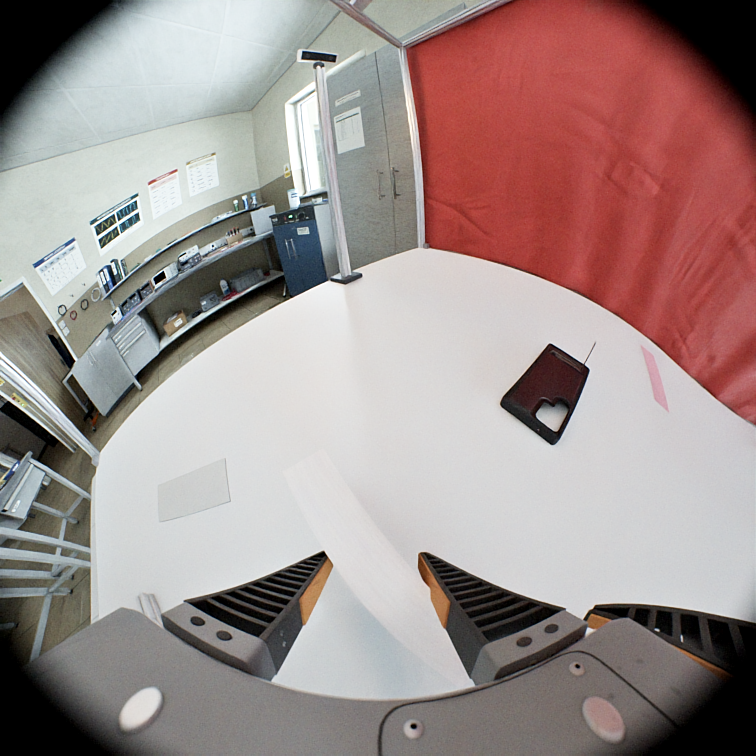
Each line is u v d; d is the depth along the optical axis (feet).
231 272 8.159
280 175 5.671
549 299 1.414
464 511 0.549
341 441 0.751
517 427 0.716
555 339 1.053
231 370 1.087
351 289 1.640
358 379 0.953
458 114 1.006
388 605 0.257
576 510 0.457
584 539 0.375
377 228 3.496
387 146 2.234
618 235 0.843
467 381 0.893
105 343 3.593
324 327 1.276
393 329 1.196
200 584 0.349
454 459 0.668
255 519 0.559
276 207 7.034
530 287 1.566
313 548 0.505
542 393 0.753
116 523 0.371
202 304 6.830
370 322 1.266
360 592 0.277
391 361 1.015
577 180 0.813
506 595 0.171
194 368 1.153
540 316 1.230
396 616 0.239
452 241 2.256
